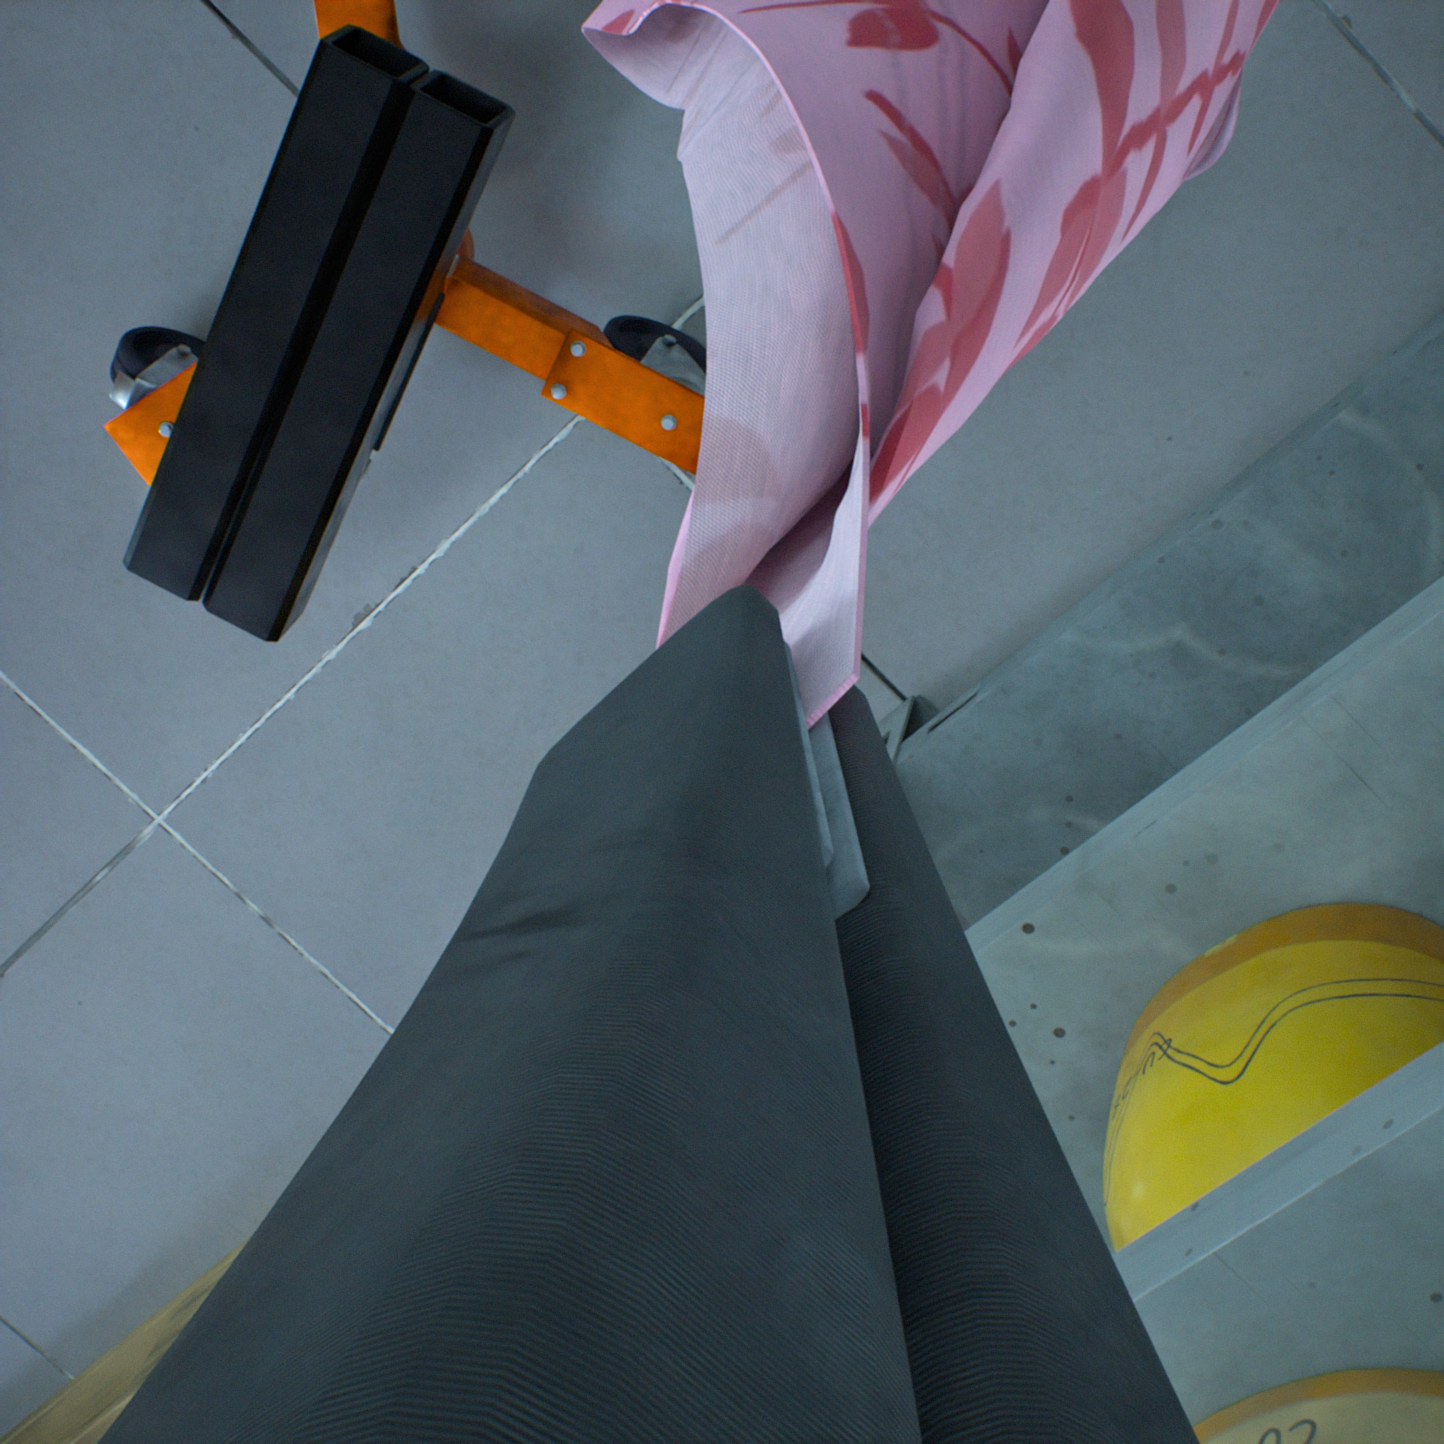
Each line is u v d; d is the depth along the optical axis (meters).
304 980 1.616
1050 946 1.035
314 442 1.176
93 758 1.573
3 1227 1.762
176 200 1.395
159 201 1.397
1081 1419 0.077
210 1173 1.703
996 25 0.261
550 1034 0.073
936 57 0.243
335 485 1.186
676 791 0.099
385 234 1.124
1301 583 1.271
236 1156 1.692
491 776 1.521
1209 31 0.280
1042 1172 0.094
